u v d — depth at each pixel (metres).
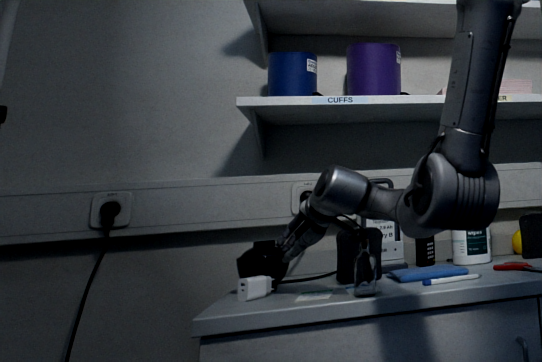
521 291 1.055
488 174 0.734
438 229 0.766
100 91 1.438
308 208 1.004
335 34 1.637
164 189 1.371
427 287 1.065
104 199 1.320
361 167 1.578
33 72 1.406
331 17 1.494
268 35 1.585
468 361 1.008
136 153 1.427
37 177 1.354
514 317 1.051
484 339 1.026
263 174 1.500
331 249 1.487
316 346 0.945
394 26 1.603
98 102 1.431
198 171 1.457
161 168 1.434
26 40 1.419
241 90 1.537
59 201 1.303
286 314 0.934
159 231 1.346
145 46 1.495
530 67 1.808
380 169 1.591
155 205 1.357
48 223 1.287
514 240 1.584
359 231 0.997
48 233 1.281
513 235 1.598
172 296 1.372
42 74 1.411
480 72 0.723
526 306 1.063
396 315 0.993
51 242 1.330
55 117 1.396
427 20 1.572
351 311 0.963
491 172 0.739
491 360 1.020
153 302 1.358
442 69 1.720
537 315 1.064
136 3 1.516
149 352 1.331
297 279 1.300
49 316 1.293
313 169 1.540
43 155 1.368
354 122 1.583
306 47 1.618
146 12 1.517
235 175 1.480
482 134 0.726
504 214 1.662
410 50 1.706
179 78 1.500
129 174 1.411
